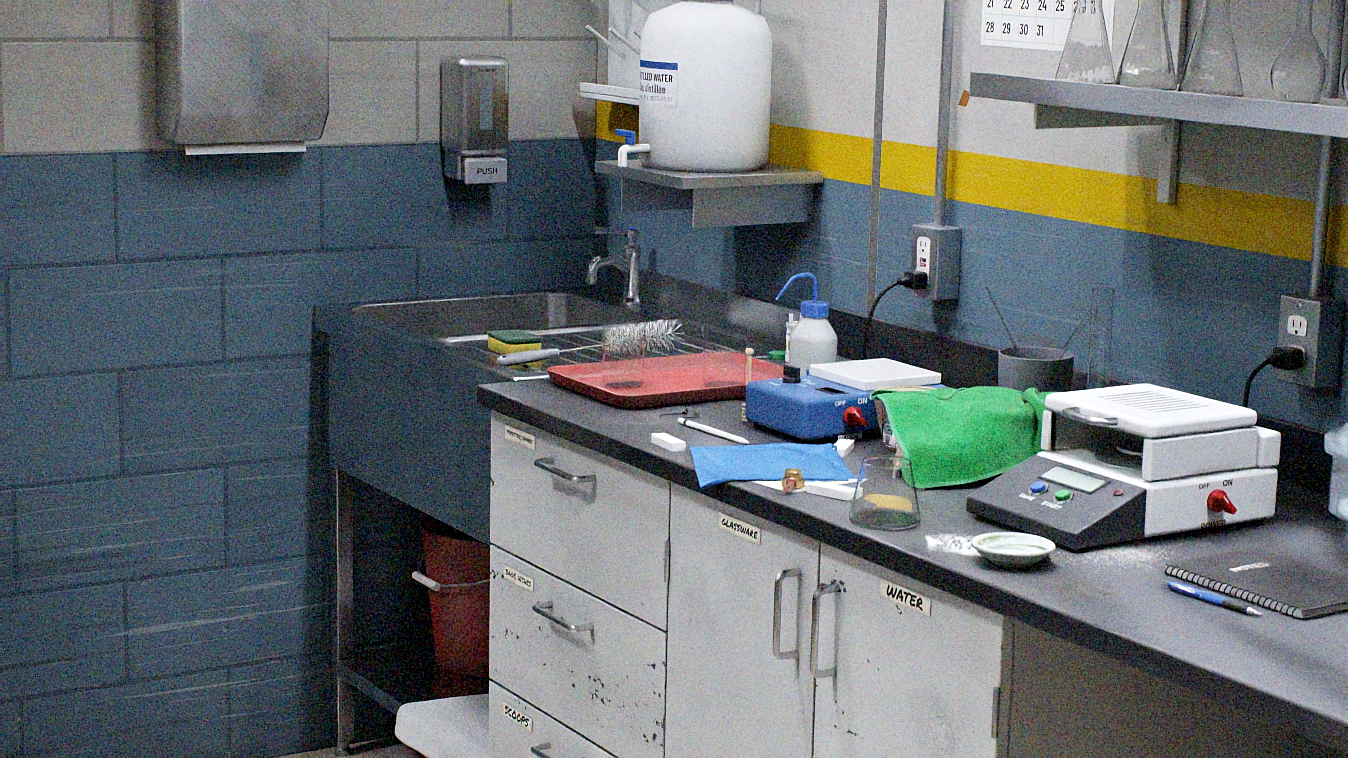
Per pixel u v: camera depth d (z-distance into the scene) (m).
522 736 3.658
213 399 4.316
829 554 2.885
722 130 3.909
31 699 4.232
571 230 4.660
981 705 2.648
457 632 4.382
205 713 4.420
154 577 4.317
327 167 4.355
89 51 4.077
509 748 3.701
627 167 3.990
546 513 3.526
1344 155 2.993
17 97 4.025
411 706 4.205
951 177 3.689
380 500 4.538
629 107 4.532
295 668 4.505
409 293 4.492
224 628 4.410
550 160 4.606
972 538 2.770
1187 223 3.246
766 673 3.032
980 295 3.651
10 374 4.105
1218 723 2.819
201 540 4.353
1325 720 2.166
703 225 3.907
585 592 3.446
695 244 4.365
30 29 4.016
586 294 4.580
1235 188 3.162
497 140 4.429
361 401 4.240
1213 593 2.559
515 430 3.588
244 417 4.355
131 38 4.114
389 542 4.565
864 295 3.916
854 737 2.871
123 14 4.098
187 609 4.362
